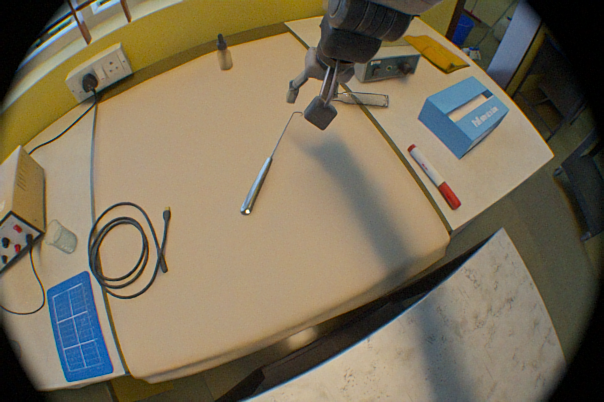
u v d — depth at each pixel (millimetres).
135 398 630
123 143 488
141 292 363
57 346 311
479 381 289
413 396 291
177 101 530
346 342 882
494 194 436
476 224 1217
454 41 1933
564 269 1084
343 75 288
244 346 354
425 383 298
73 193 441
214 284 376
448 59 599
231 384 943
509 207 1257
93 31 480
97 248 390
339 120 498
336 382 306
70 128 523
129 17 452
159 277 379
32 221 357
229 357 366
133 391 644
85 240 400
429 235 404
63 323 331
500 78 1553
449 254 1158
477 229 1206
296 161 459
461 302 343
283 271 384
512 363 293
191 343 340
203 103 523
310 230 410
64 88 495
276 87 537
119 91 565
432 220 414
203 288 374
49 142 504
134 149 479
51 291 353
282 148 471
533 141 502
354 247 398
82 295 355
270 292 372
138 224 408
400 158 464
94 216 421
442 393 288
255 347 373
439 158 465
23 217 329
